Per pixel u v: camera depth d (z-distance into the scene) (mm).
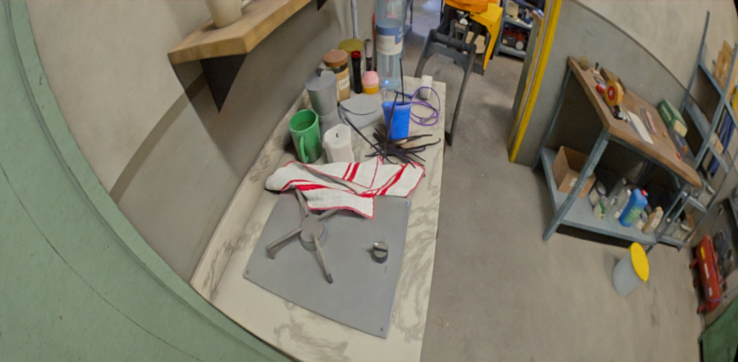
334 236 506
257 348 626
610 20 815
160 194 309
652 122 749
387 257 463
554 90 1310
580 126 1353
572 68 1079
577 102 1266
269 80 571
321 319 415
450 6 1752
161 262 307
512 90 2446
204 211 419
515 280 1270
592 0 827
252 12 289
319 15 754
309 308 421
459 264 1382
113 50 180
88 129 163
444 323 1195
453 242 1470
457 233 1503
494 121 2125
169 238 334
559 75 1232
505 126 2079
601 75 1003
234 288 451
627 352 752
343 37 992
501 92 2417
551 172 1438
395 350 377
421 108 750
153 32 242
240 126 496
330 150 573
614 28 823
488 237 1461
